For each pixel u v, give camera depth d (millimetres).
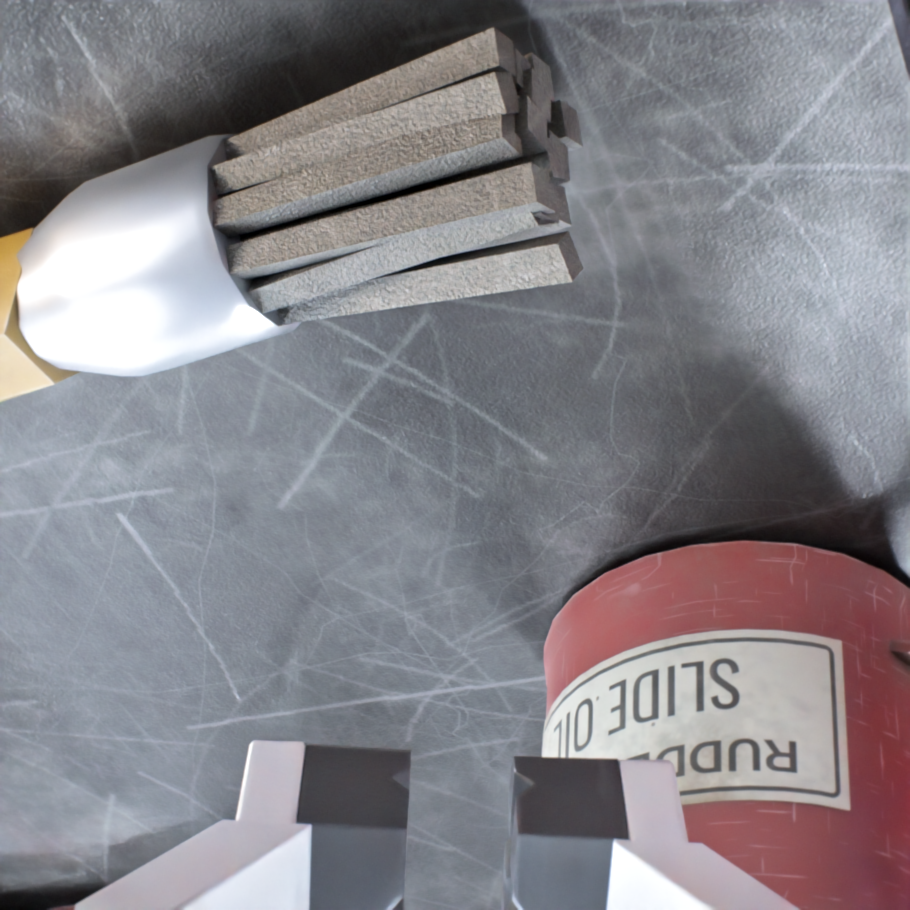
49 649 470
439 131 312
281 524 429
